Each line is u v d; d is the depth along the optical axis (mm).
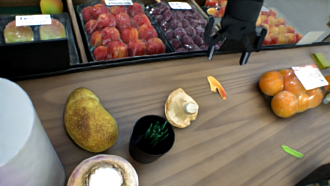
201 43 800
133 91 489
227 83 605
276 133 569
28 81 415
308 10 3926
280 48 810
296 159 545
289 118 620
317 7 4241
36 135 169
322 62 860
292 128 602
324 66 847
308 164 550
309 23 3574
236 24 455
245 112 570
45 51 379
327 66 857
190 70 583
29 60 380
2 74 380
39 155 187
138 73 520
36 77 421
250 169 482
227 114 545
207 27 464
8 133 148
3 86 164
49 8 713
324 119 680
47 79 432
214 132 503
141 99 485
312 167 549
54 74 437
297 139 585
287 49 835
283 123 599
